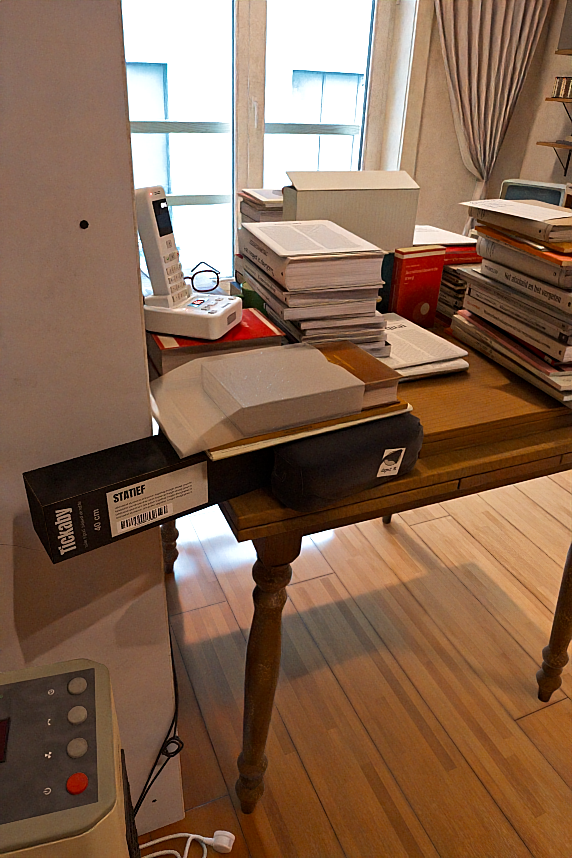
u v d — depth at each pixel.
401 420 0.755
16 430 0.636
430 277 1.127
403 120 3.603
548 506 1.980
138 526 0.652
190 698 1.315
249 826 1.089
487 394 0.903
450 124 3.737
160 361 0.779
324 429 0.710
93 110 0.528
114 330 0.627
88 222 0.569
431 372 0.924
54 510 0.583
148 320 0.786
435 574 1.683
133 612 0.816
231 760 1.196
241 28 3.218
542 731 1.274
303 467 0.664
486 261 0.986
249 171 3.569
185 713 1.283
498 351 0.991
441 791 1.156
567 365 0.890
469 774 1.187
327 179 1.084
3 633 0.749
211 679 1.359
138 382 0.665
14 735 0.464
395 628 1.508
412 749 1.230
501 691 1.358
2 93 0.497
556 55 3.675
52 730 0.469
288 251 0.819
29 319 0.589
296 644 1.454
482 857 1.055
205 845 1.058
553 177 3.855
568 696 1.351
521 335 0.937
